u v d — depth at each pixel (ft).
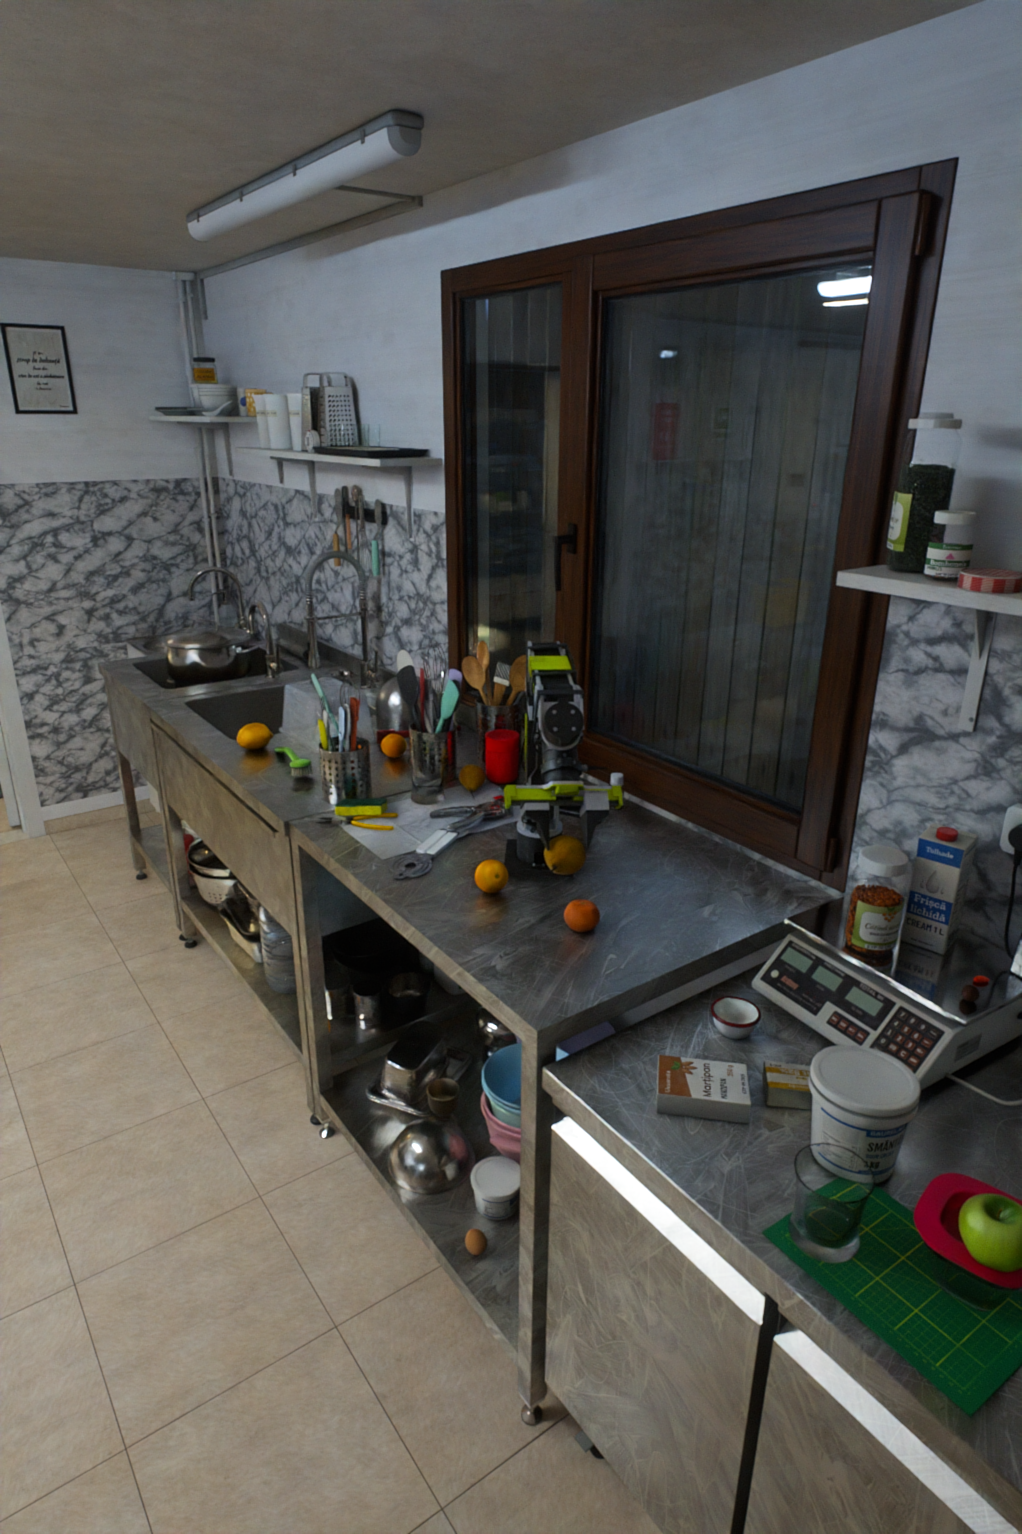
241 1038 9.211
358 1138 7.248
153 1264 6.762
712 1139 4.203
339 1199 7.331
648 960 5.199
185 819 9.564
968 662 4.894
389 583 9.930
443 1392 5.888
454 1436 5.635
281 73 5.140
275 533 12.203
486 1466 5.475
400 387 8.940
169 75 5.179
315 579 11.471
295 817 7.016
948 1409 3.065
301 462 10.752
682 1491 4.486
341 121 5.979
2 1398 5.839
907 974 4.744
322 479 10.743
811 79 4.939
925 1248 3.646
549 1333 5.299
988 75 4.248
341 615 9.904
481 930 5.493
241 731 8.318
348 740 7.063
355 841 6.628
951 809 5.148
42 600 12.659
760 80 5.182
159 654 11.727
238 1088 8.531
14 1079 8.629
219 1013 9.592
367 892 5.991
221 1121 8.132
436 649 9.407
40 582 12.579
